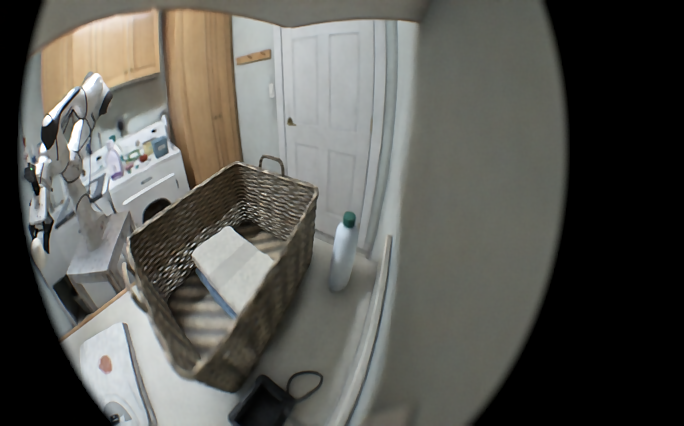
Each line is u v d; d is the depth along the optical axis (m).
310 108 1.460
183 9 0.171
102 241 0.365
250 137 2.016
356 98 1.212
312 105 1.441
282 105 1.608
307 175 1.669
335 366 0.219
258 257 0.373
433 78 0.165
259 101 1.780
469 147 0.070
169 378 0.142
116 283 0.314
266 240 0.529
